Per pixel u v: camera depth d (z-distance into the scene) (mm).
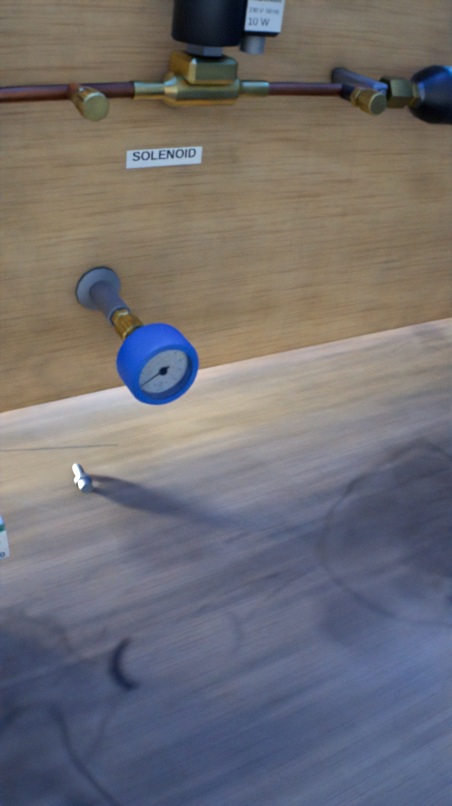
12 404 555
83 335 552
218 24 387
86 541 499
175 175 510
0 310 502
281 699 416
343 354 749
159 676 419
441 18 539
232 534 522
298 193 576
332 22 495
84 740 379
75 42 416
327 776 378
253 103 505
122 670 419
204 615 460
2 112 420
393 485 588
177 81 410
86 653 425
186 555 501
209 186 530
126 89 401
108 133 464
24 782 354
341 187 595
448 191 663
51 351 545
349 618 472
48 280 508
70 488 540
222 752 384
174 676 420
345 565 510
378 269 678
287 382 694
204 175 522
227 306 610
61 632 435
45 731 380
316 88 466
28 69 412
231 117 504
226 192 541
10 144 435
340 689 426
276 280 620
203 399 655
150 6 425
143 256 537
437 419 673
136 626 447
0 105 417
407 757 392
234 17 390
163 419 623
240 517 538
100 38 422
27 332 524
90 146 463
